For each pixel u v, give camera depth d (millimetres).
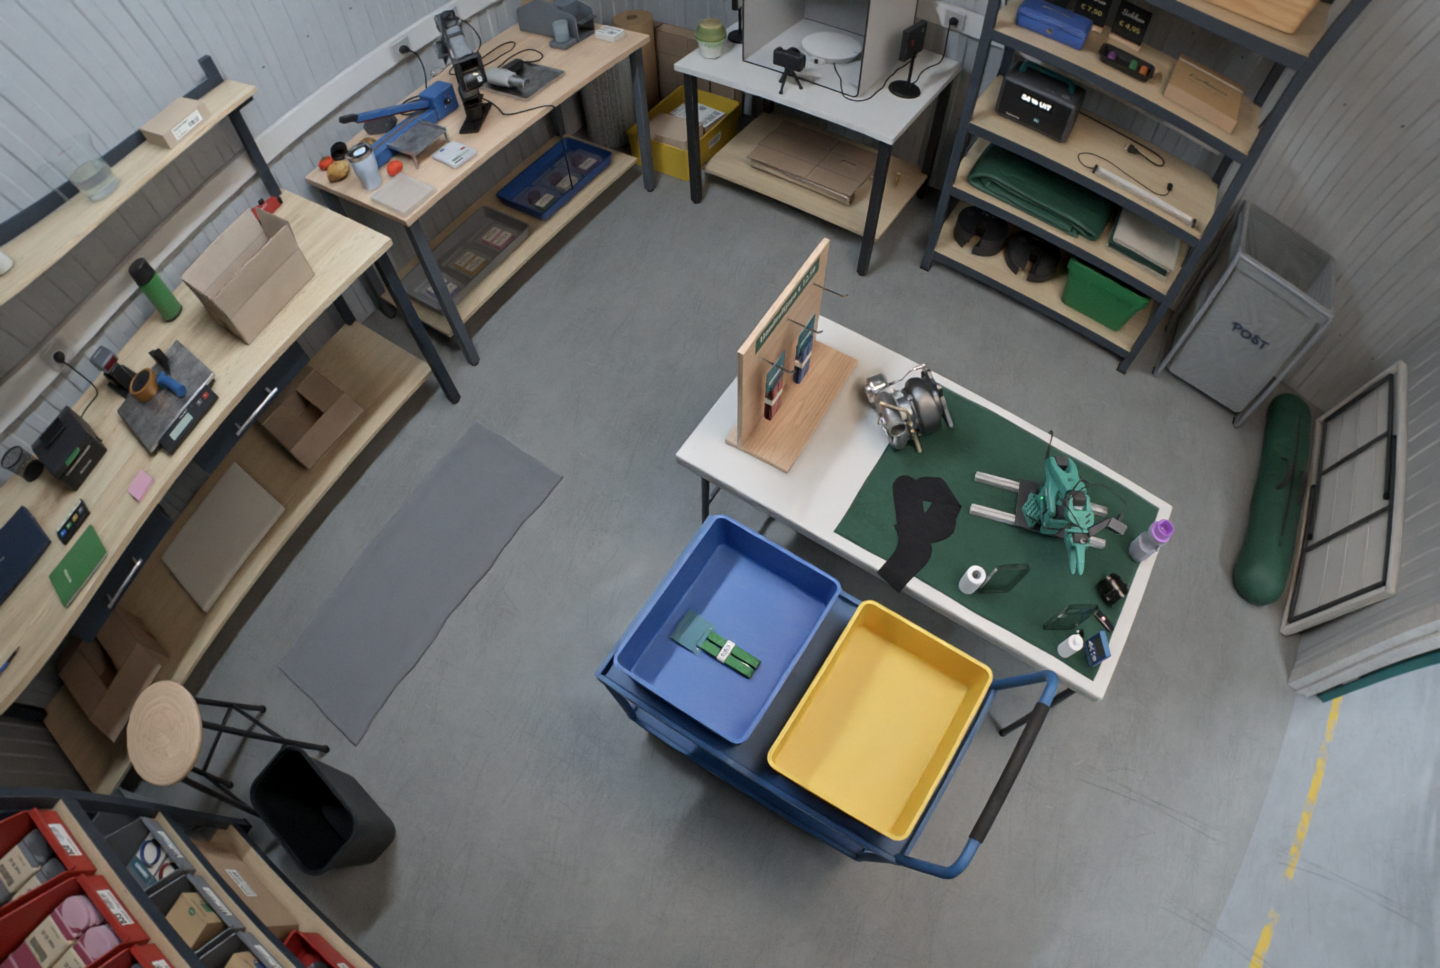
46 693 2159
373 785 2202
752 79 2553
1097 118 2458
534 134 3334
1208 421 2797
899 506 1806
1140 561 1726
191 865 1576
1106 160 2328
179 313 1950
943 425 1911
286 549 2571
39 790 1263
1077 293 2782
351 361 2753
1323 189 2074
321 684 2341
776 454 1855
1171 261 2437
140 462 1714
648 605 1728
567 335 2978
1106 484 1833
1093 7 2010
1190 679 2324
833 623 1724
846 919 2035
